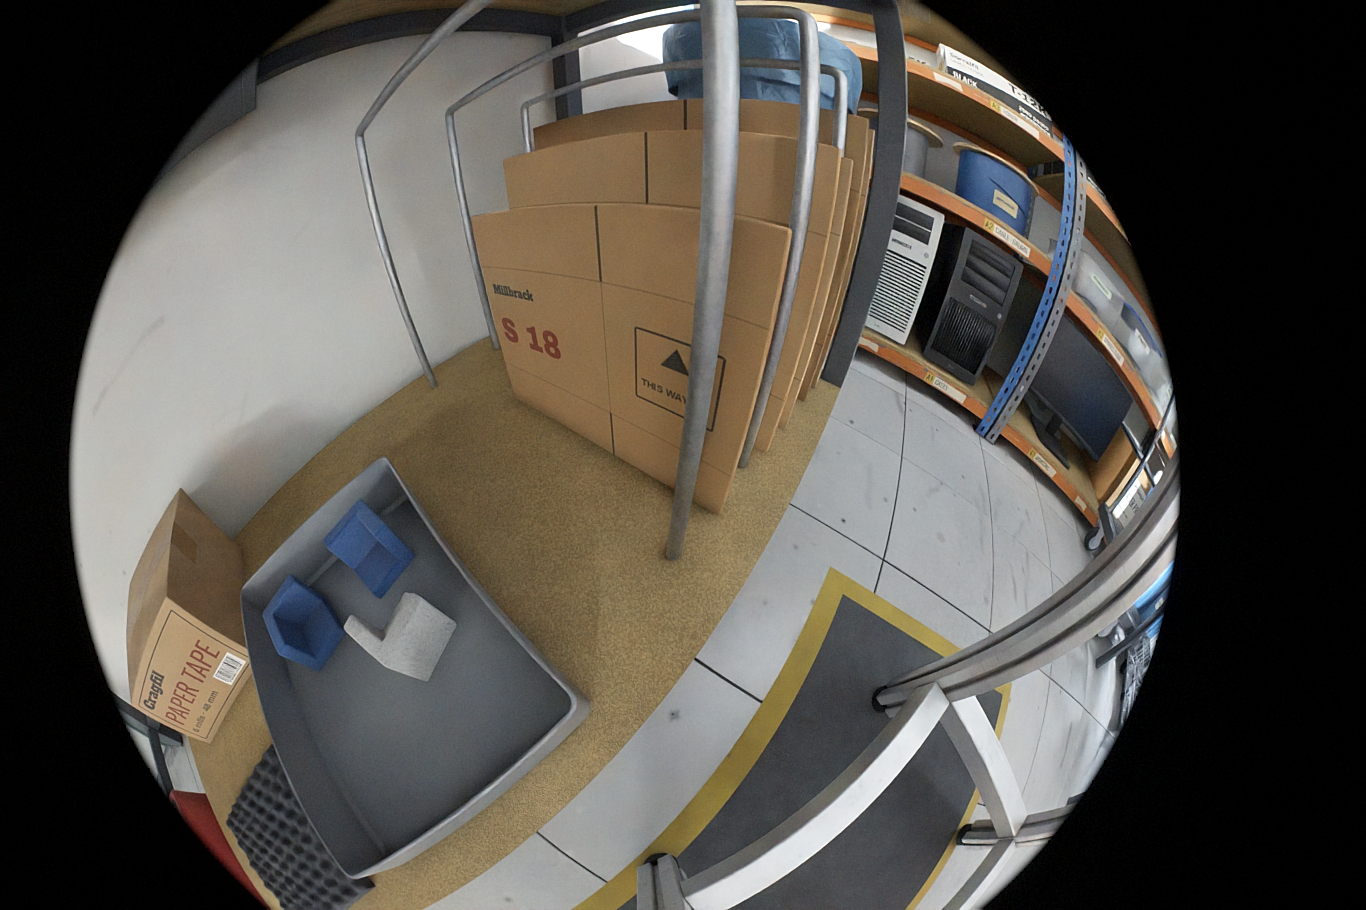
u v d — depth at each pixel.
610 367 0.297
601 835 0.238
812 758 0.274
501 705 0.218
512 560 0.306
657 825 0.246
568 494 0.355
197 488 0.235
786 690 0.339
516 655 0.246
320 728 0.173
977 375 0.580
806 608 0.410
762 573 0.450
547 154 0.279
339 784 0.139
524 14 0.159
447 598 0.277
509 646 0.251
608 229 0.200
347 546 0.261
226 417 0.264
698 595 0.279
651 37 0.352
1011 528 0.431
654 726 0.329
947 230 0.518
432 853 0.122
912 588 0.402
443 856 0.123
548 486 0.363
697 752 0.304
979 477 0.535
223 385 0.242
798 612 0.407
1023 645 0.107
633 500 0.347
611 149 0.240
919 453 0.591
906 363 0.723
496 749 0.194
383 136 0.242
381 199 0.319
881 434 0.631
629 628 0.263
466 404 0.470
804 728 0.301
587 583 0.291
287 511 0.347
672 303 0.212
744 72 0.245
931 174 0.490
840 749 0.273
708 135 0.076
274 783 0.101
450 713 0.209
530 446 0.404
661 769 0.294
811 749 0.282
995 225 0.285
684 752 0.306
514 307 0.331
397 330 0.481
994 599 0.347
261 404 0.318
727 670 0.368
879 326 0.745
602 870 0.205
